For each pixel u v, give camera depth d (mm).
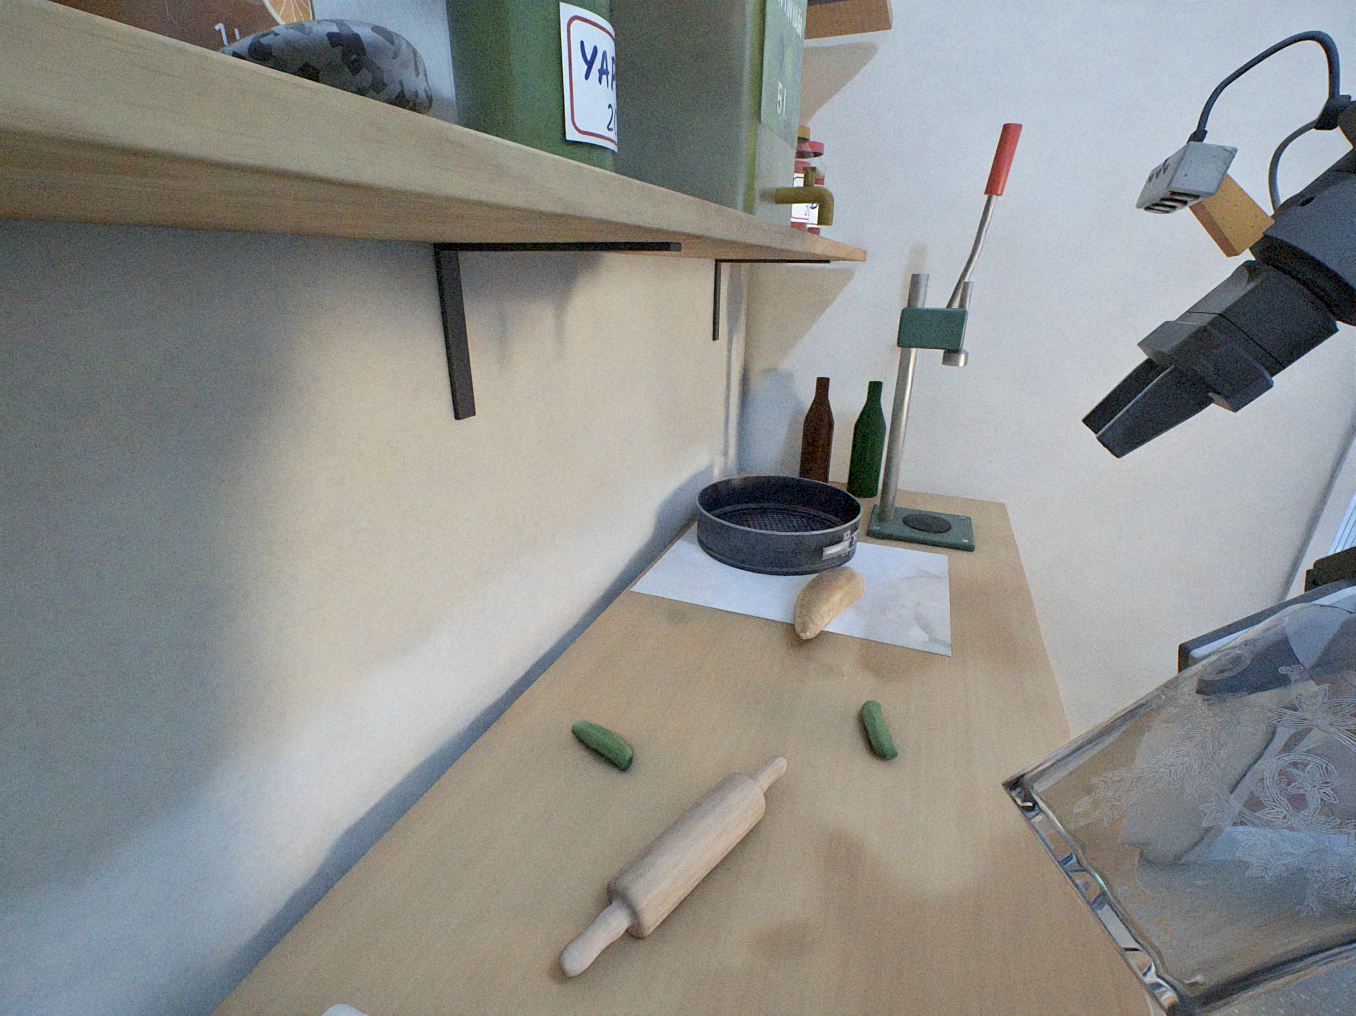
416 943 413
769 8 456
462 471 549
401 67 172
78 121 97
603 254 724
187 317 328
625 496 879
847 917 432
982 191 1096
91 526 302
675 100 488
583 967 379
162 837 355
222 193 158
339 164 139
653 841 448
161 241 313
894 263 1185
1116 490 1178
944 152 1097
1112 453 418
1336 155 922
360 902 439
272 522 390
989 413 1213
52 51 93
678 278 945
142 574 326
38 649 290
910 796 533
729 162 489
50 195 167
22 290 267
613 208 256
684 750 581
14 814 291
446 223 260
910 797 532
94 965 332
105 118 100
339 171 139
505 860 471
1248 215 374
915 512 1128
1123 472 1164
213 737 374
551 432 675
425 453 504
